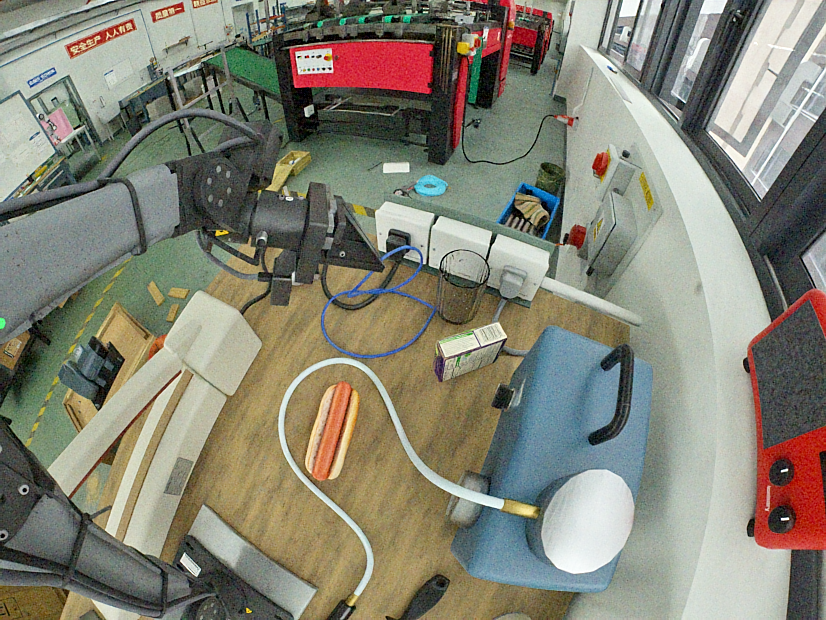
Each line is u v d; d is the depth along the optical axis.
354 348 0.458
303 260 0.290
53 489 0.060
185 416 0.320
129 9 2.126
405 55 1.375
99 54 2.234
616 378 0.283
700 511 0.175
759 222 0.324
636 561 0.223
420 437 0.396
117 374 1.074
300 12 6.832
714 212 0.431
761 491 0.141
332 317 0.483
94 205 0.091
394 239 0.473
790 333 0.160
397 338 0.469
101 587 0.060
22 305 0.054
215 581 0.217
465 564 0.210
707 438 0.218
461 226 0.459
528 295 0.488
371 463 0.375
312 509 0.336
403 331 0.475
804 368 0.131
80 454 0.156
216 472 0.344
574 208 1.433
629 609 0.175
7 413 0.794
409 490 0.359
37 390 0.976
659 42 0.743
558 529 0.181
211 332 0.343
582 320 0.498
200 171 0.173
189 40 4.151
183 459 0.308
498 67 2.399
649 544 0.221
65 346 1.204
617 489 0.194
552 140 2.534
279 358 0.443
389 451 0.384
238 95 3.497
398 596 0.279
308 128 2.237
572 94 2.568
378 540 0.321
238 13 6.993
